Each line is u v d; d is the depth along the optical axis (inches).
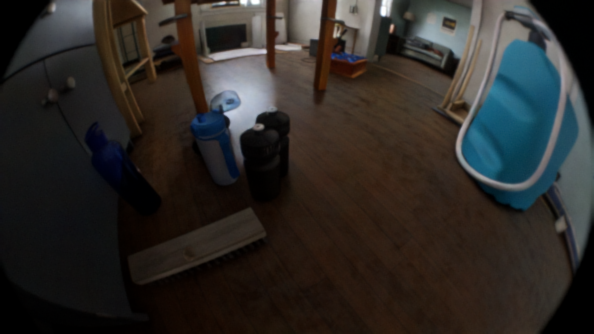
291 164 20.60
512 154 12.44
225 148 14.44
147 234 13.63
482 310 7.25
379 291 11.21
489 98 16.17
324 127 26.26
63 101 5.79
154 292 10.05
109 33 11.87
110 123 14.55
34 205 2.72
